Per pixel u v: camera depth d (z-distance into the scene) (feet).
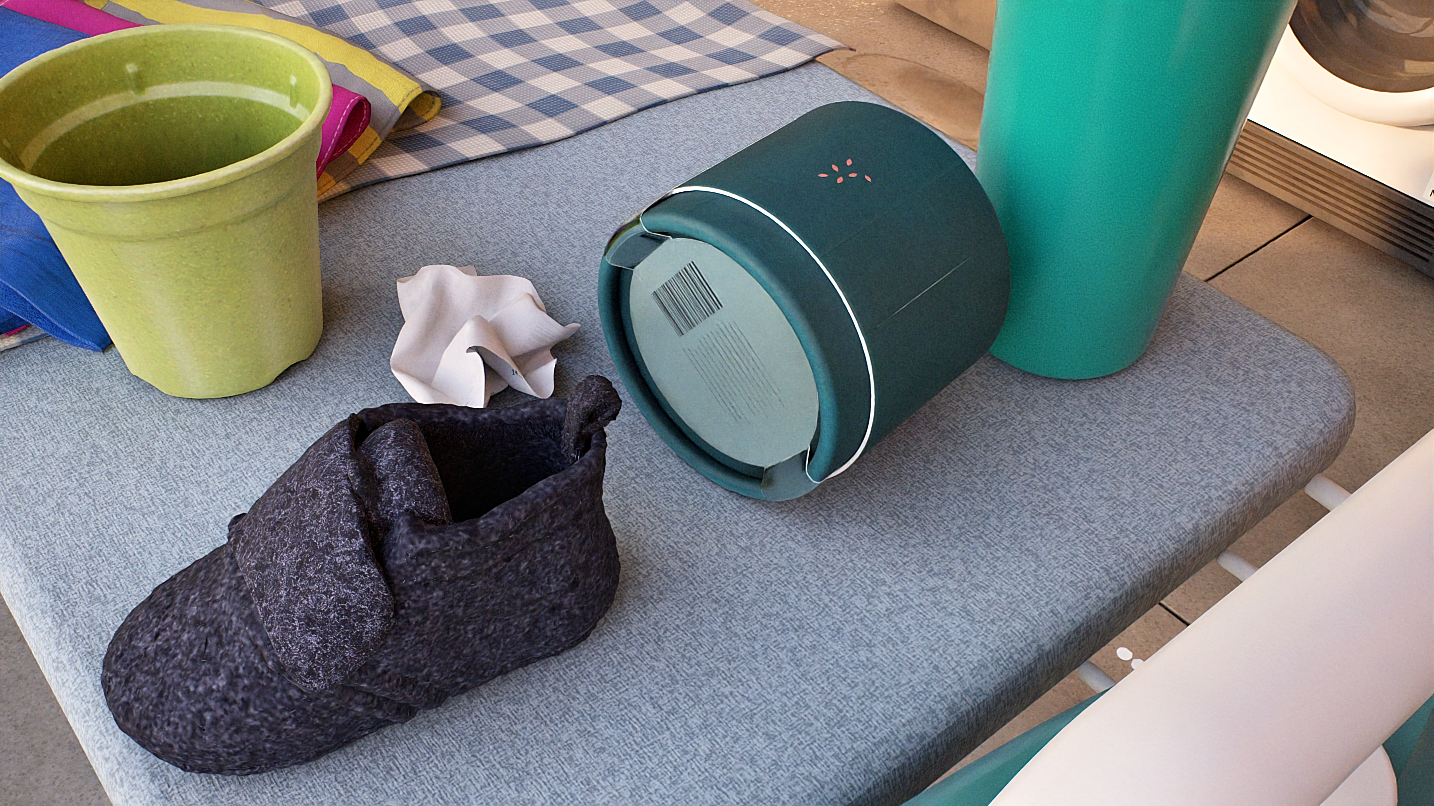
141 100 1.280
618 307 1.196
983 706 1.063
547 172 1.605
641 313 1.178
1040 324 1.285
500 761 0.993
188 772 0.978
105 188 1.051
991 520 1.195
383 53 1.811
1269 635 0.581
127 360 1.269
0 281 1.310
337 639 0.892
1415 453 0.710
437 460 1.036
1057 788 0.537
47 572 1.115
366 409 0.977
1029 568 1.154
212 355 1.232
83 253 1.140
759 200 1.046
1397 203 6.319
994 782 0.799
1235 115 1.126
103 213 1.078
